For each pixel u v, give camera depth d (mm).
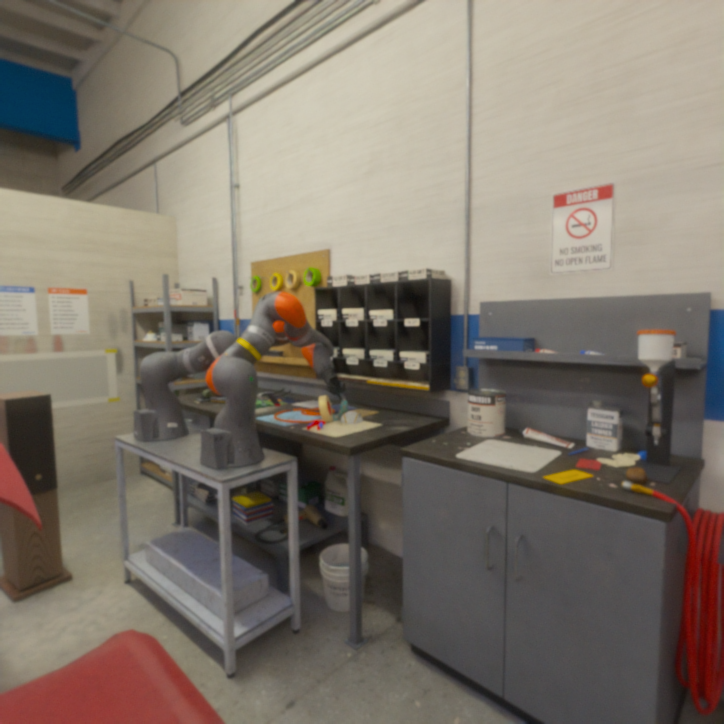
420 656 1907
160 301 3751
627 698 1306
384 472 2759
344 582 2185
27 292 3583
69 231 3767
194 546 2362
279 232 3301
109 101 5360
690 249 1645
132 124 4953
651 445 1581
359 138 2703
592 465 1576
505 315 2118
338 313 2700
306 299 3114
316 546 2856
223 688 1754
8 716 595
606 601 1326
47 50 5394
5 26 5074
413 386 2332
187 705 636
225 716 1629
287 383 3313
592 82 1825
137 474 4255
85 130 6009
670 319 1676
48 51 5629
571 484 1404
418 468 1769
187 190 4207
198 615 1961
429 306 2223
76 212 3796
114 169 5406
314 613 2200
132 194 5091
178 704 635
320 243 3006
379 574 2533
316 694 1721
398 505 2701
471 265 2255
